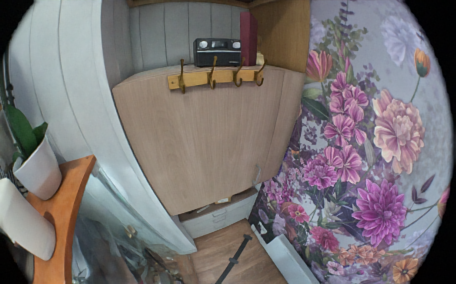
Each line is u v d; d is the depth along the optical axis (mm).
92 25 134
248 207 1413
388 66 137
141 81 295
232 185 742
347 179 421
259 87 456
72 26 97
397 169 180
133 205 514
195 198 672
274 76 452
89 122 269
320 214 584
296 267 676
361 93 290
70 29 98
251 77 407
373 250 205
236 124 510
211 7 536
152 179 488
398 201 155
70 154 271
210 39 336
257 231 1428
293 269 710
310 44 410
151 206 565
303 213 719
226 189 741
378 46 137
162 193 554
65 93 186
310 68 470
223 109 451
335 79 378
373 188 288
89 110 254
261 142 634
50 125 189
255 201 1333
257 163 722
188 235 1178
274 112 559
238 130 531
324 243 538
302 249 730
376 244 203
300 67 508
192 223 1111
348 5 138
